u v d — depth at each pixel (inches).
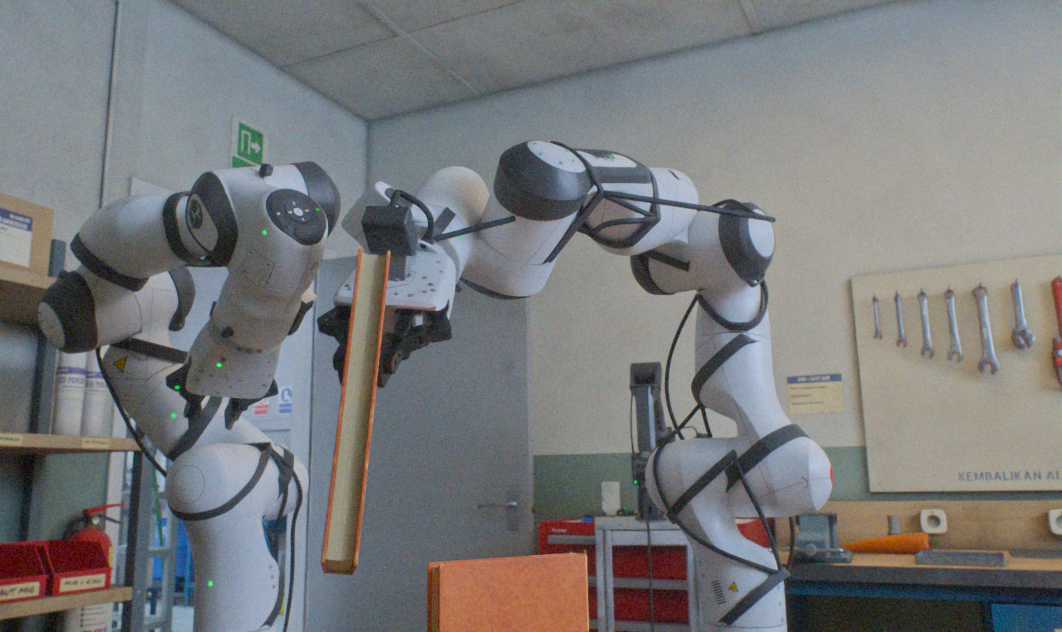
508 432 123.52
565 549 109.49
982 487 105.53
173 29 118.65
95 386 85.15
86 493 99.55
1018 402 105.43
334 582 130.19
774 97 126.31
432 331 30.29
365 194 34.11
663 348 127.10
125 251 43.52
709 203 127.86
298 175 40.14
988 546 101.49
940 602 106.04
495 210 36.17
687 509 46.47
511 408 124.00
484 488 123.43
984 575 80.95
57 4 102.59
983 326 107.13
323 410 136.45
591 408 130.40
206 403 48.67
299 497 49.86
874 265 116.23
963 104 114.83
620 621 104.18
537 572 28.60
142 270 44.44
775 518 112.43
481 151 147.11
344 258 140.08
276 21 123.98
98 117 106.19
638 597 104.39
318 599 130.74
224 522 44.25
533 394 135.01
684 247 47.85
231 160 126.07
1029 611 79.41
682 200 45.34
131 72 111.44
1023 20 113.38
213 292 366.32
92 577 80.64
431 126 152.63
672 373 125.85
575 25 126.07
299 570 134.63
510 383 124.76
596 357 131.47
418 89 145.92
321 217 36.97
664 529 86.38
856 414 113.98
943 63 116.83
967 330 109.25
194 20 122.38
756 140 126.38
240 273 36.94
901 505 106.26
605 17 124.00
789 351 119.15
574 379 132.43
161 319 50.46
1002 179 111.20
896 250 115.34
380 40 129.41
